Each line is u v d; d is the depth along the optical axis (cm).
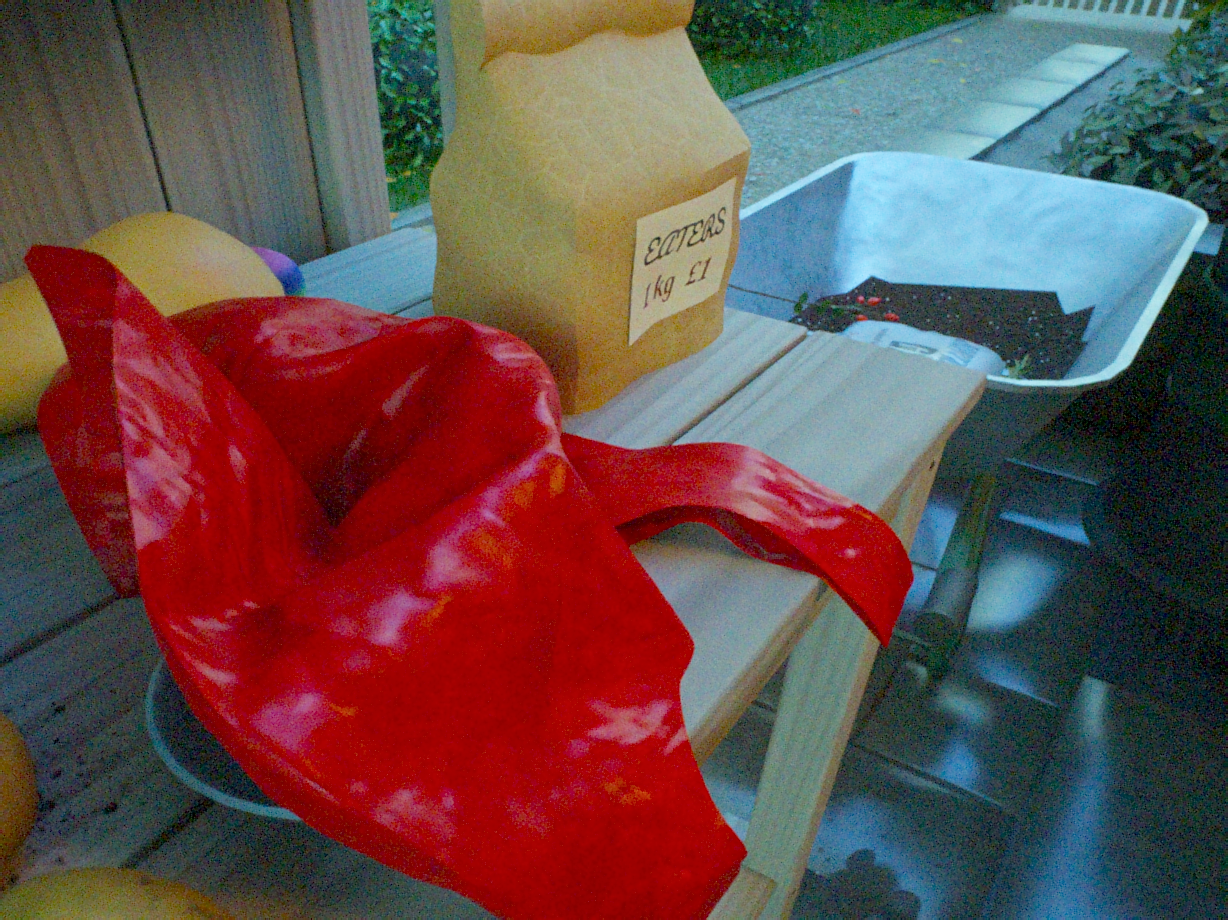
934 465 54.5
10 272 49.4
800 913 110.7
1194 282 180.4
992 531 174.2
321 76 58.7
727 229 49.6
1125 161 198.5
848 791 125.2
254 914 24.9
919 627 78.7
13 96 46.3
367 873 26.0
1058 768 129.3
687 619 34.9
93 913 20.3
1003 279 164.7
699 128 45.7
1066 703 139.6
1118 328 130.3
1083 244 162.5
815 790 71.2
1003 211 169.1
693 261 48.4
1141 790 126.6
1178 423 156.6
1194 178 200.9
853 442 45.7
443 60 51.0
